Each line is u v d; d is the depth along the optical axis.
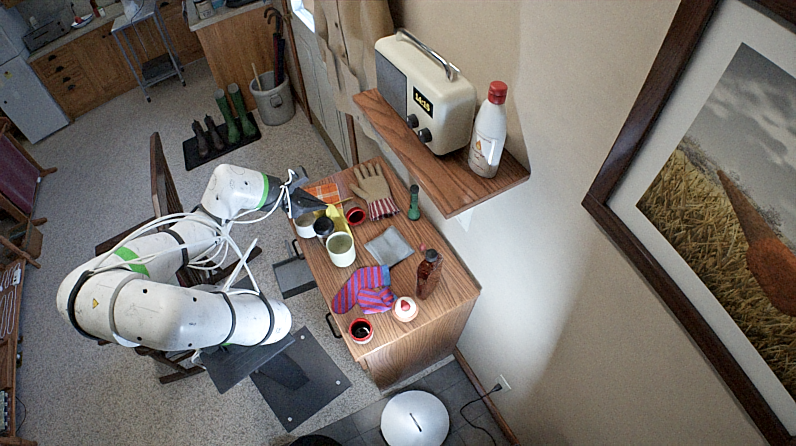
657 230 0.428
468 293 1.088
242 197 0.852
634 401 0.598
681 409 0.477
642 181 0.424
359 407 1.590
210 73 3.354
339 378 1.662
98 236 2.187
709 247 0.354
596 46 0.408
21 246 1.912
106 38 2.738
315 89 2.105
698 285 0.386
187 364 1.690
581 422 0.828
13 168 2.117
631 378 0.590
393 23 0.890
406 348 1.168
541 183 0.654
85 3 2.713
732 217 0.312
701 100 0.299
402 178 1.373
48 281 1.962
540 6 0.457
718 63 0.263
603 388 0.689
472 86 0.583
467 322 1.377
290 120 2.787
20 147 2.278
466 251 1.114
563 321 0.759
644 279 0.492
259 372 1.672
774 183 0.253
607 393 0.680
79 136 2.942
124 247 0.570
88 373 1.612
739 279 0.323
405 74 0.629
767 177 0.258
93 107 3.192
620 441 0.680
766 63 0.219
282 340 1.030
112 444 1.397
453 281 1.113
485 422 1.518
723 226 0.327
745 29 0.223
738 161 0.284
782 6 0.179
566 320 0.746
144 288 0.460
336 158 2.427
